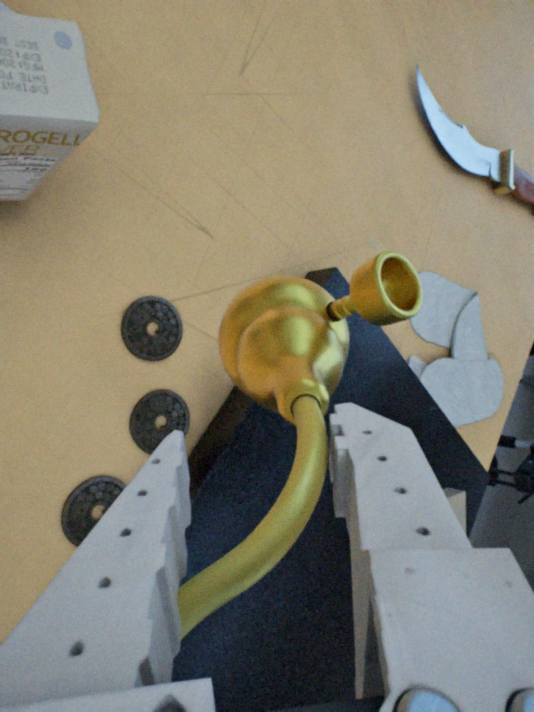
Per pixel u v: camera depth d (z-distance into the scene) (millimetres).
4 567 236
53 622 64
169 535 83
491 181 550
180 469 96
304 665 321
